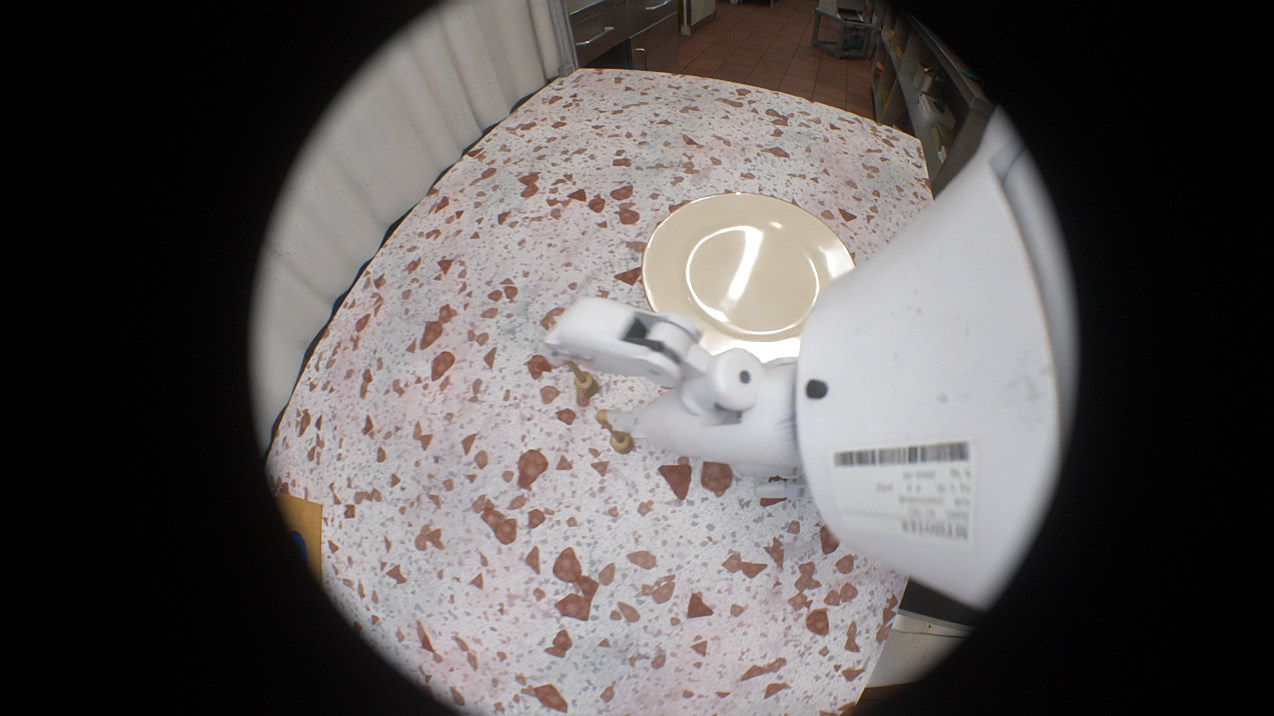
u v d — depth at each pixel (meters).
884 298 0.063
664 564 0.301
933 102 1.023
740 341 0.379
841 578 0.281
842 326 0.070
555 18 0.605
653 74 0.707
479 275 0.457
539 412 0.371
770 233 0.452
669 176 0.521
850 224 0.467
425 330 0.425
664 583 0.293
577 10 0.750
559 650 0.264
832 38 2.841
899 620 0.473
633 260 0.451
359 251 0.474
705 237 0.452
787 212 0.454
